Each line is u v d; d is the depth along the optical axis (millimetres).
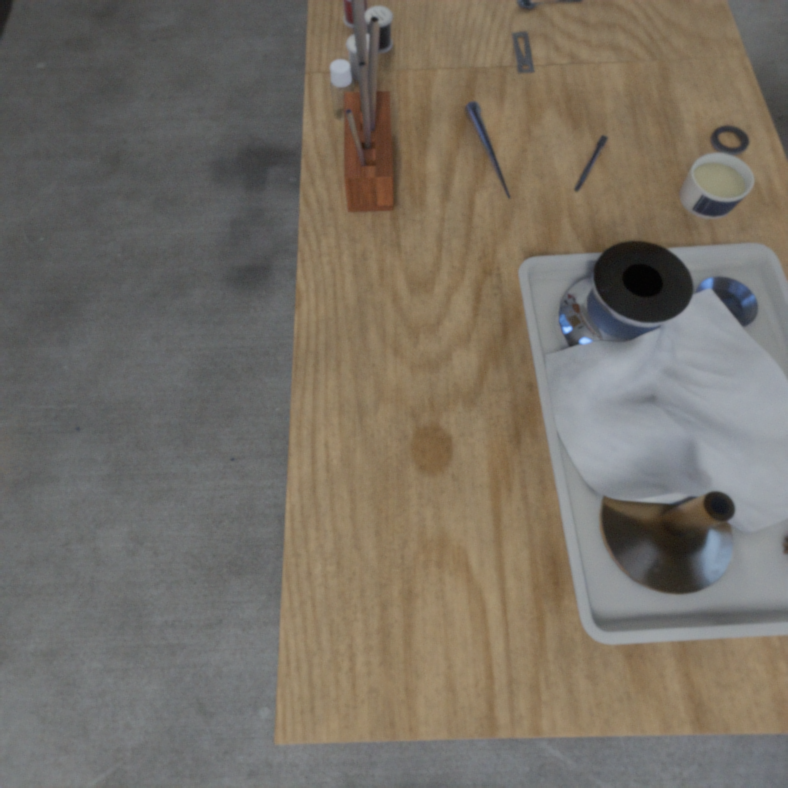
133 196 2028
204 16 2397
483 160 893
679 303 653
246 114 2177
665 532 631
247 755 1358
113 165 2085
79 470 1637
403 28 1014
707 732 588
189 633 1464
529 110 933
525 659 616
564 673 610
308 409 733
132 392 1730
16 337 1810
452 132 917
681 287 661
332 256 826
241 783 1337
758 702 598
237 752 1361
